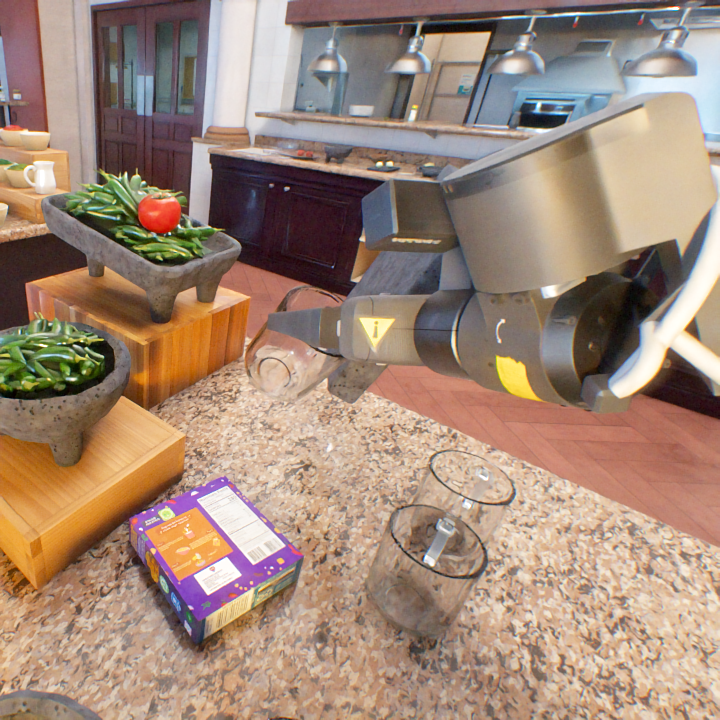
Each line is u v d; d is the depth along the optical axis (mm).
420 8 3168
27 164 1769
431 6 3122
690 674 418
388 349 274
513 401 2422
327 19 3604
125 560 498
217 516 506
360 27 5415
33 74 5560
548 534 546
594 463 2029
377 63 5963
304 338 326
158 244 699
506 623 452
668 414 2368
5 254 1622
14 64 5773
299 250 3755
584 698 398
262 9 3971
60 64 5596
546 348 192
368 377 519
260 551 469
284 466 630
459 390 2495
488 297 205
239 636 433
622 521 567
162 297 688
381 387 2494
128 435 567
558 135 172
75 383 478
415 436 694
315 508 568
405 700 392
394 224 232
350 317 283
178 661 412
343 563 504
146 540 476
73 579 477
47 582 473
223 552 467
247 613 452
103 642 424
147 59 5061
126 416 599
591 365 188
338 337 301
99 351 580
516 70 2907
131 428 579
